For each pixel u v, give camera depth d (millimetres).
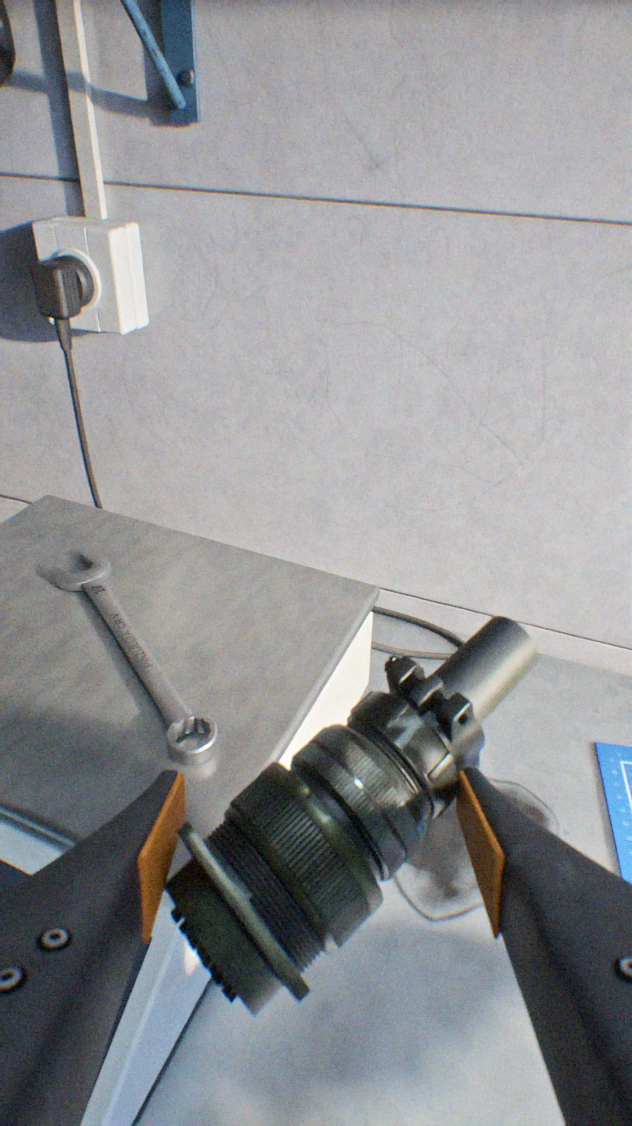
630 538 508
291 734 370
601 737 503
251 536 635
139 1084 296
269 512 615
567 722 514
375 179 455
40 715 373
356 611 454
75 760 349
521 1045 339
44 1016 82
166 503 653
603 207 418
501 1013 350
